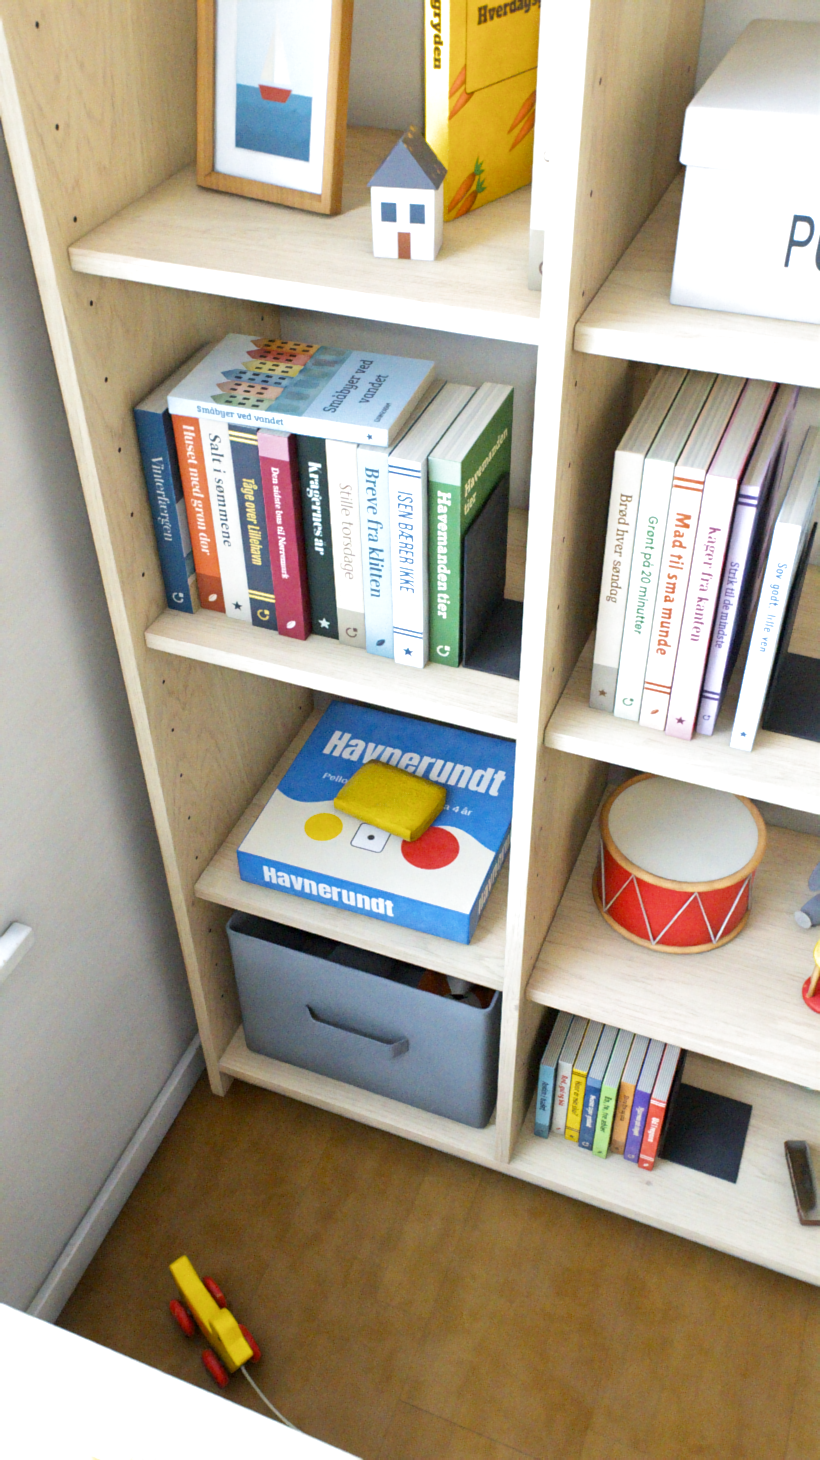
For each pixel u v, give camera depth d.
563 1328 1.473
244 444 1.073
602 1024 1.503
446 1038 1.468
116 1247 1.553
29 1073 1.321
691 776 1.062
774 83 0.813
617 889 1.354
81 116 0.944
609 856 1.347
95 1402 1.005
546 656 1.027
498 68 0.952
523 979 1.311
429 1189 1.599
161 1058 1.624
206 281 0.935
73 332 0.994
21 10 0.861
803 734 1.077
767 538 1.145
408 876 1.377
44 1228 1.437
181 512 1.152
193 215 1.004
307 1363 1.449
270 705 1.531
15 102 0.879
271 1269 1.529
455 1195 1.593
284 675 1.169
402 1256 1.537
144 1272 1.530
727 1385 1.425
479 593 1.139
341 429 1.035
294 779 1.491
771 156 0.784
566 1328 1.472
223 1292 1.510
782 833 1.489
